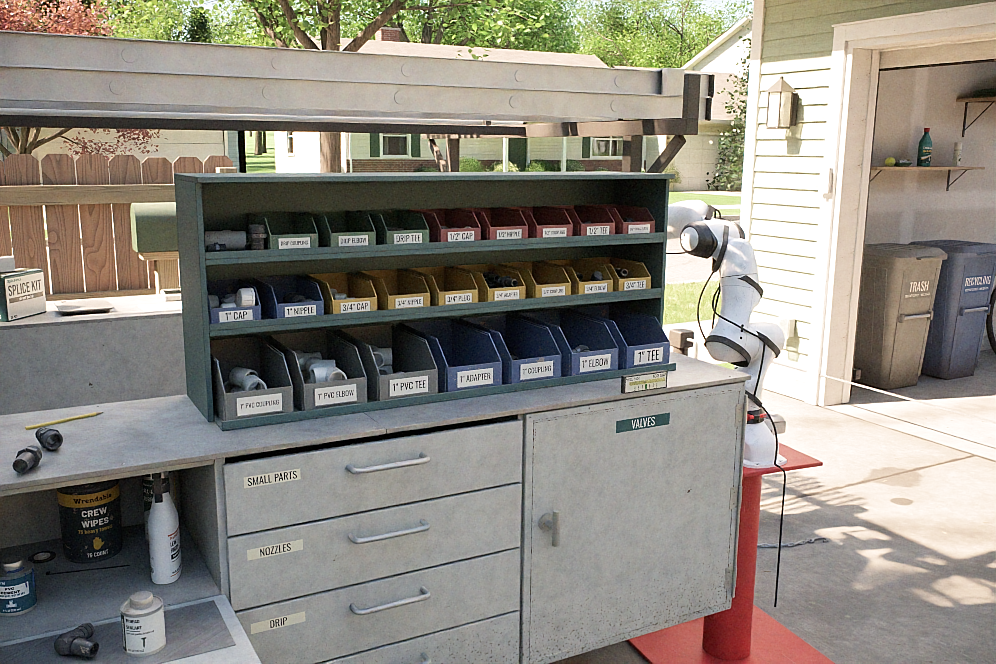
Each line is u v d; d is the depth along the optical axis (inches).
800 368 226.14
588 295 89.86
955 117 260.41
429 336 84.12
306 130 104.62
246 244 75.52
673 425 87.73
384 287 81.22
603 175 87.25
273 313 76.88
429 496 76.12
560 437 81.53
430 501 76.31
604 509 85.47
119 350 120.25
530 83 90.19
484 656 81.82
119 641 62.22
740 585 107.65
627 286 93.11
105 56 71.78
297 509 70.66
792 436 197.95
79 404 119.07
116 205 172.92
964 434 200.43
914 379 240.94
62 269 170.42
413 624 77.61
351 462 72.15
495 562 80.56
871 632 117.24
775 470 101.26
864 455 185.91
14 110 101.86
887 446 191.74
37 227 167.21
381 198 87.12
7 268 117.71
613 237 90.06
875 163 248.02
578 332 95.69
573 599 85.61
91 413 75.47
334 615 73.84
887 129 247.90
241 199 80.86
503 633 82.38
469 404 79.99
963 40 188.26
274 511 69.78
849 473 175.38
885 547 142.58
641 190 95.62
